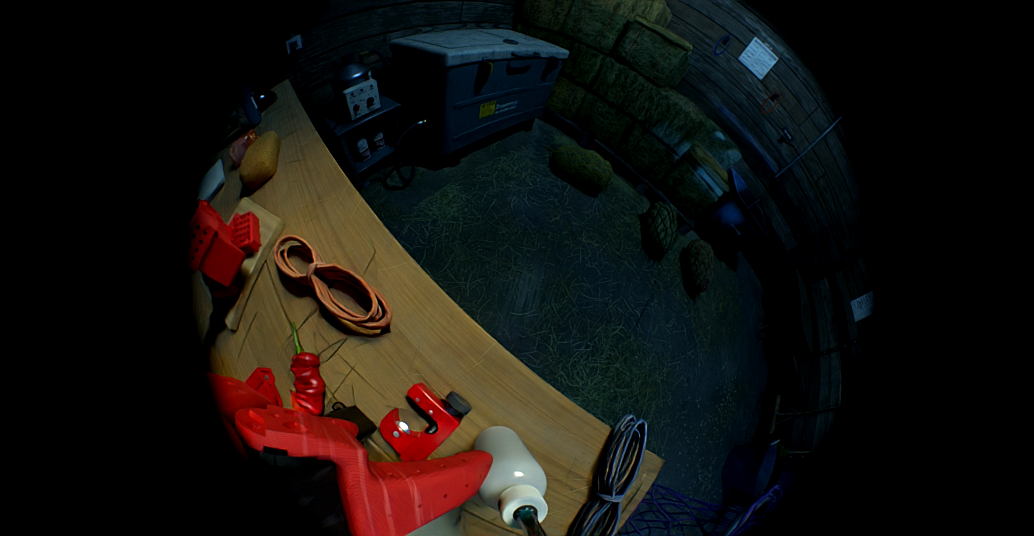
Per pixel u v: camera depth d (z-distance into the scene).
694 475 0.869
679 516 0.696
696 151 1.257
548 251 1.259
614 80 1.232
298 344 0.110
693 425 1.040
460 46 0.653
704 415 1.090
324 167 0.189
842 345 0.624
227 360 0.066
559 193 1.476
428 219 1.132
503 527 0.104
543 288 1.158
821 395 0.632
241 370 0.074
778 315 1.490
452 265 1.071
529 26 1.178
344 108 0.687
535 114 1.521
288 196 0.159
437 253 1.074
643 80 1.103
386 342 0.150
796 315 1.156
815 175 0.887
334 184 0.186
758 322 1.734
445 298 0.180
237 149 0.108
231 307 0.082
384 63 0.685
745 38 0.618
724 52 0.891
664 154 1.434
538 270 1.193
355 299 0.154
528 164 1.517
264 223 0.127
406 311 0.165
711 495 0.789
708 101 1.391
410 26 0.728
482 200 1.279
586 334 1.118
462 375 0.159
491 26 1.137
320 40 0.372
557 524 0.114
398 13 0.582
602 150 1.833
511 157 1.506
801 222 1.279
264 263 0.125
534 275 1.175
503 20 1.137
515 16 1.155
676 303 1.395
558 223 1.363
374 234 0.181
